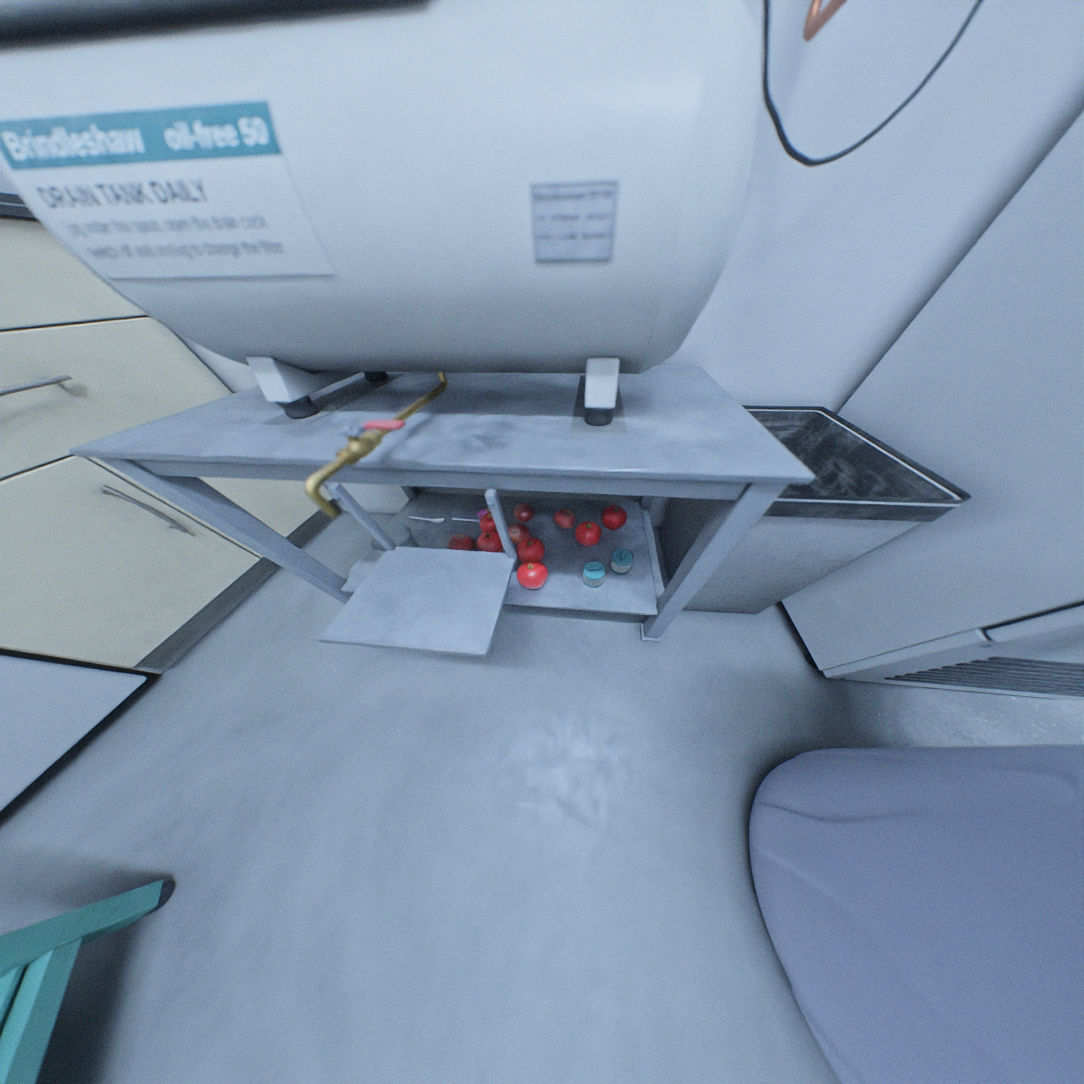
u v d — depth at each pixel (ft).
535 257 0.740
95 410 1.775
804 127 1.196
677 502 2.629
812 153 1.245
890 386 1.686
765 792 1.512
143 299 0.918
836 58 1.073
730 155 0.623
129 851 1.552
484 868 1.489
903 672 1.726
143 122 0.656
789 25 1.033
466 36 0.573
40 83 0.658
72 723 1.793
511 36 0.567
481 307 0.859
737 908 1.384
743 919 1.360
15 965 1.035
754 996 1.216
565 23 0.557
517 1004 1.211
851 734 1.890
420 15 0.584
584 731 1.925
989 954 0.594
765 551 1.682
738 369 1.965
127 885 1.465
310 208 0.709
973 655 1.391
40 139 0.685
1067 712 1.963
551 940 1.325
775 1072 1.100
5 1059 0.943
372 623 1.182
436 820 1.622
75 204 0.744
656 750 1.843
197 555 2.284
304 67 0.606
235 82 0.622
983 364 1.288
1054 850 0.586
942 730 1.899
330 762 1.823
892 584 1.611
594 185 0.639
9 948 1.029
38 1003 1.026
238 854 1.538
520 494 3.199
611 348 0.979
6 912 1.408
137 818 1.647
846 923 0.886
